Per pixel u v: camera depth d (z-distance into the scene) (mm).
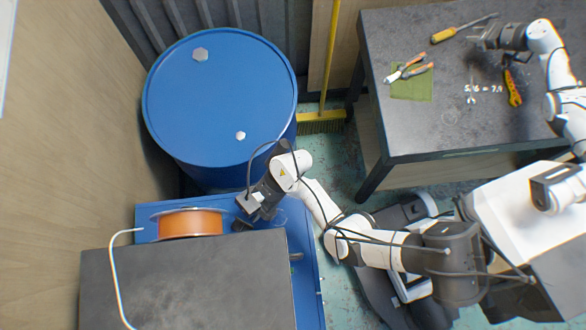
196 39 1527
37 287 808
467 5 1501
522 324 2001
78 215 1007
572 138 968
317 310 1228
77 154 1037
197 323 778
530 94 1383
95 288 799
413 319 1814
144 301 791
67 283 920
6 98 777
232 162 1356
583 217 774
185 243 826
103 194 1163
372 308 1928
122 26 1478
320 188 1059
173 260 815
